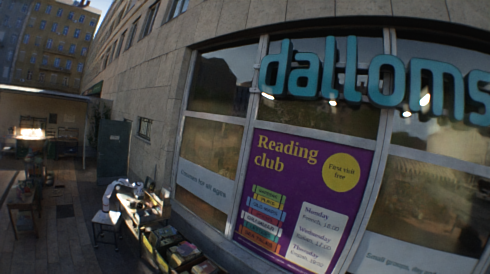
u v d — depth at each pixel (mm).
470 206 865
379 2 1294
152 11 5707
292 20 2012
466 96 833
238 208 2723
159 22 4648
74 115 5985
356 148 1739
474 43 738
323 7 1734
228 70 3136
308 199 2060
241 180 2666
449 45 1010
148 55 4838
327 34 2026
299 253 2051
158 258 2016
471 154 1026
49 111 5077
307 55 1911
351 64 1590
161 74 4109
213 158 5305
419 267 1079
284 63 2104
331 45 1722
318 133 1993
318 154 2021
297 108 5828
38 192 2404
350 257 1599
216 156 5393
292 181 2213
